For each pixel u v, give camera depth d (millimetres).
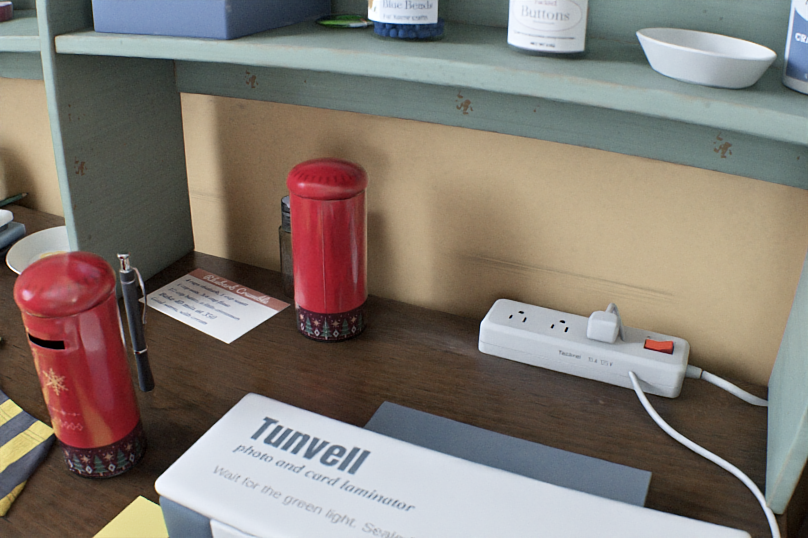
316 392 594
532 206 664
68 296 425
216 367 621
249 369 620
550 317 643
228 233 836
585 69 429
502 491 401
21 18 704
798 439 428
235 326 679
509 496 397
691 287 628
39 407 557
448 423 516
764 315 606
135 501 471
